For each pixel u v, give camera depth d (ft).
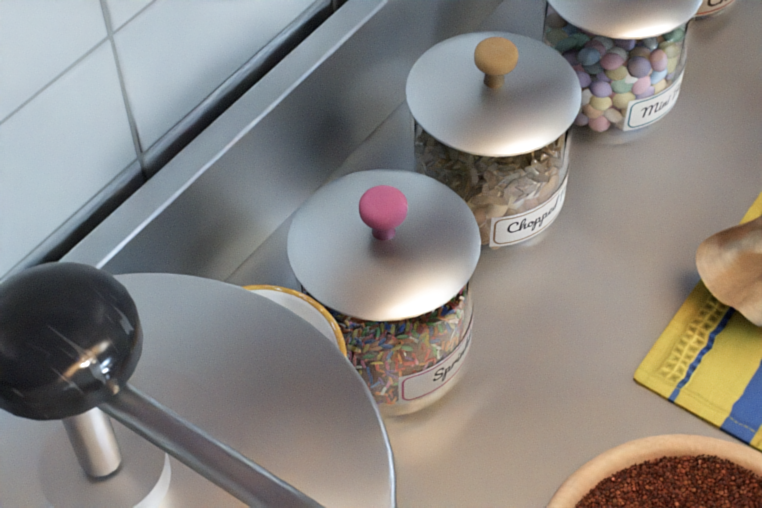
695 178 2.391
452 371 2.045
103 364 0.993
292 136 2.204
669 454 1.857
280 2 2.186
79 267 1.047
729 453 1.844
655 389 2.090
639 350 2.149
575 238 2.302
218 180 2.065
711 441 1.853
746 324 2.170
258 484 0.965
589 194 2.367
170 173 2.008
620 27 2.217
